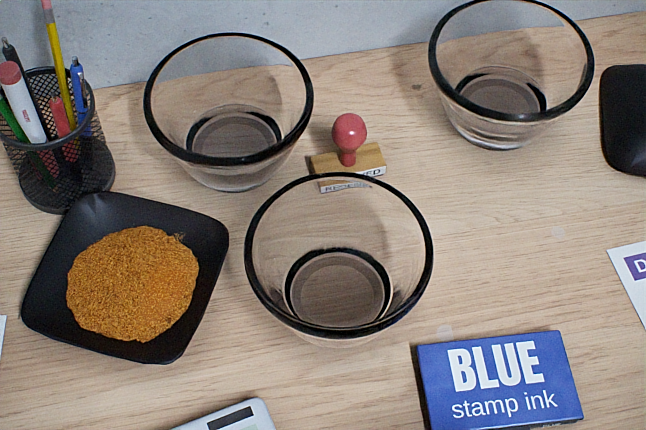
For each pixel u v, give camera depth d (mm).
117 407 722
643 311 765
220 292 776
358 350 748
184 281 757
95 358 744
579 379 735
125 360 743
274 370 739
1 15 804
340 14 878
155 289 746
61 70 767
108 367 740
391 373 738
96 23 831
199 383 733
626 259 792
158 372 738
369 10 881
